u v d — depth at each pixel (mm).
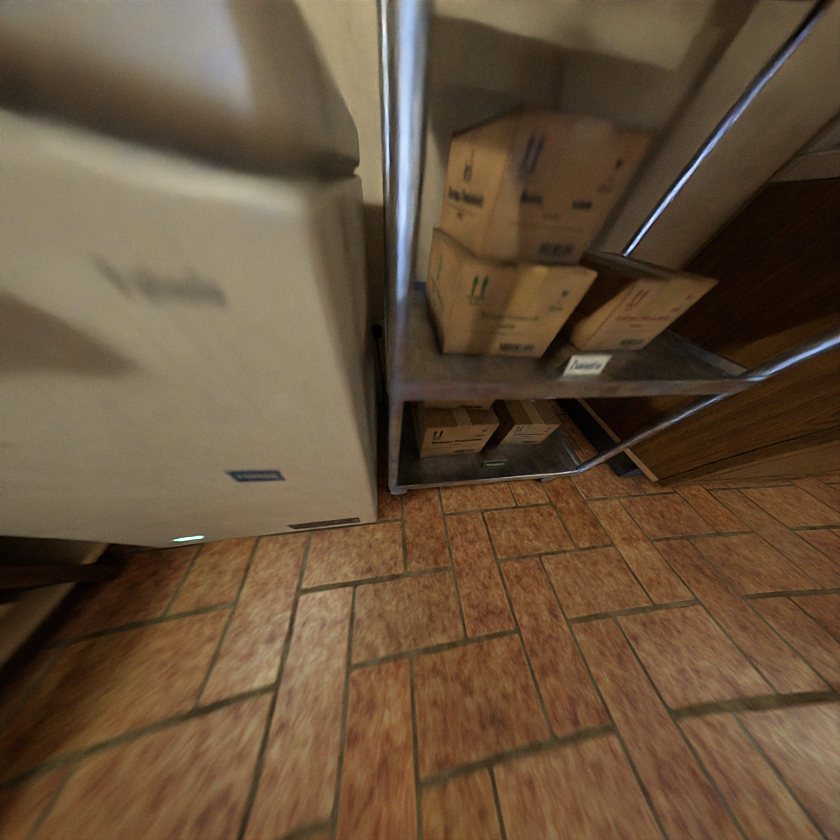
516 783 436
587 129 232
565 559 691
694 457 709
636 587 664
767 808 472
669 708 523
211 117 84
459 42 392
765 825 461
